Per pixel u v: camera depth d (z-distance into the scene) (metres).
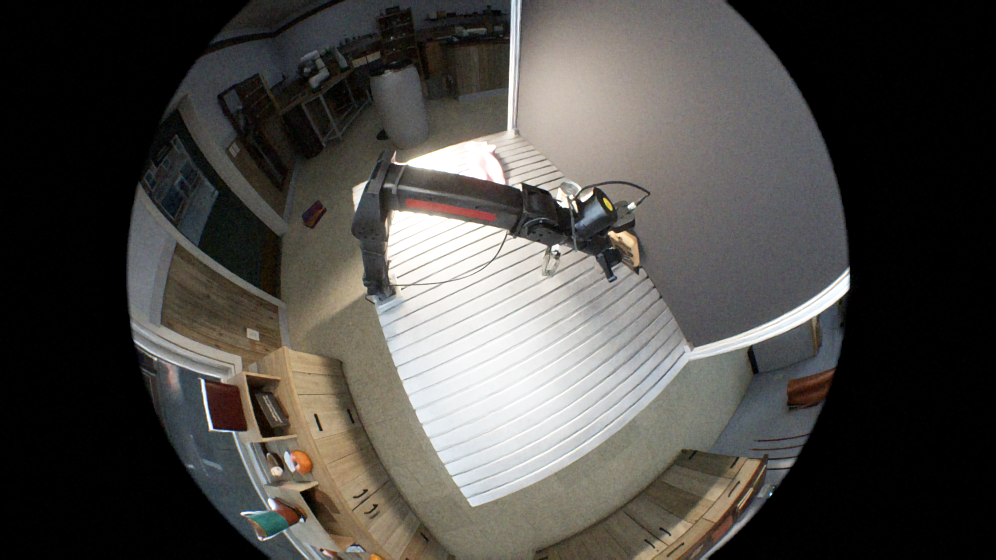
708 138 0.253
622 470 0.868
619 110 0.437
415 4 1.776
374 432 1.039
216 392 0.276
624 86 0.371
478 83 2.470
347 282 1.474
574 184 0.661
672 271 0.525
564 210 0.331
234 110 0.668
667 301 0.580
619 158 0.539
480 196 0.280
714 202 0.315
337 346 1.272
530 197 0.319
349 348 1.270
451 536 0.697
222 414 0.252
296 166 2.161
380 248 0.365
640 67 0.289
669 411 1.003
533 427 0.470
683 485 0.498
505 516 0.789
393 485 0.833
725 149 0.225
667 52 0.196
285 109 1.625
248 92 0.791
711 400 0.958
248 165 1.103
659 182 0.450
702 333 0.455
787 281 0.151
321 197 1.902
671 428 0.941
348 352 1.258
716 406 0.920
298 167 2.221
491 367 0.540
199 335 0.405
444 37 2.543
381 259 0.402
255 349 0.860
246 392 0.418
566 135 0.690
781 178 0.111
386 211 0.283
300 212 1.838
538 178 0.817
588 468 0.914
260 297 1.094
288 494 0.295
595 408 0.478
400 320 0.597
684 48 0.151
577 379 0.517
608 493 0.799
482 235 0.707
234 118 0.710
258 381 0.562
